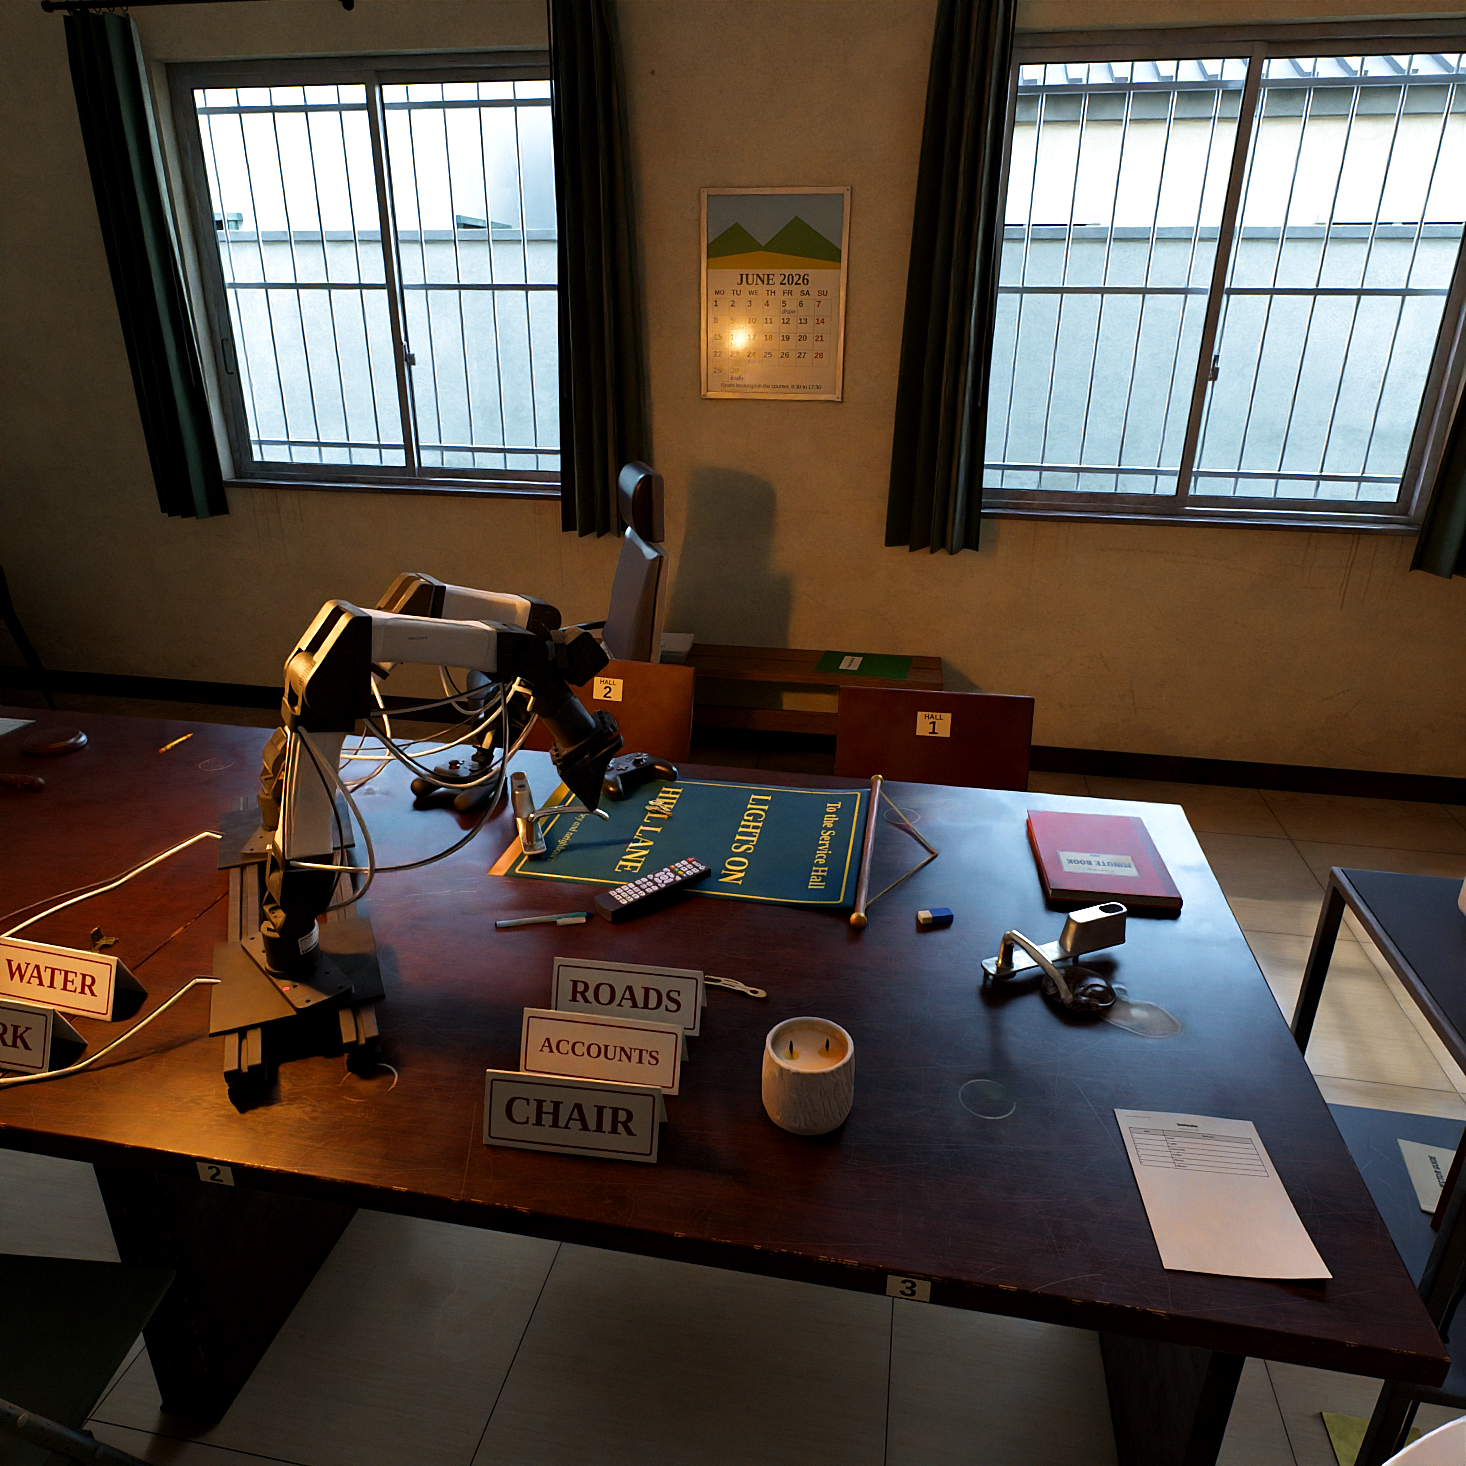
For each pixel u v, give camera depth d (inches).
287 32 133.25
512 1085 43.17
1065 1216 40.20
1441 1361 34.83
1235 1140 43.91
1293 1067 48.28
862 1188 41.39
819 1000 52.67
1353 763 142.87
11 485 165.69
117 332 152.73
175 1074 47.19
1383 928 55.65
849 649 150.13
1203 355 130.66
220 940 57.20
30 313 154.15
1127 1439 58.98
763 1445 61.04
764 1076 44.39
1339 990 102.75
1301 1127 44.72
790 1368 65.50
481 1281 71.17
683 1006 50.01
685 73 126.68
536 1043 47.10
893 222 128.54
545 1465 59.88
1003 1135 44.13
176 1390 61.73
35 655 166.70
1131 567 138.63
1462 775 140.77
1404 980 52.05
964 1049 49.26
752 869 64.88
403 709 48.84
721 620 152.08
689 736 92.43
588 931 58.34
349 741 83.60
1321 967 63.52
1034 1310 37.28
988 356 128.54
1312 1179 42.03
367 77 136.58
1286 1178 42.06
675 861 65.77
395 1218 76.03
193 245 148.28
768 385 138.21
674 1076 46.14
